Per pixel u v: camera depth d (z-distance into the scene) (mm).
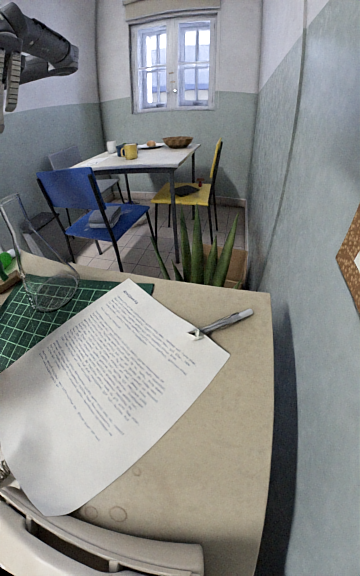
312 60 253
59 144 1340
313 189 316
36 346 210
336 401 154
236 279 1322
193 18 1054
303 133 361
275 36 556
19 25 105
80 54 1096
